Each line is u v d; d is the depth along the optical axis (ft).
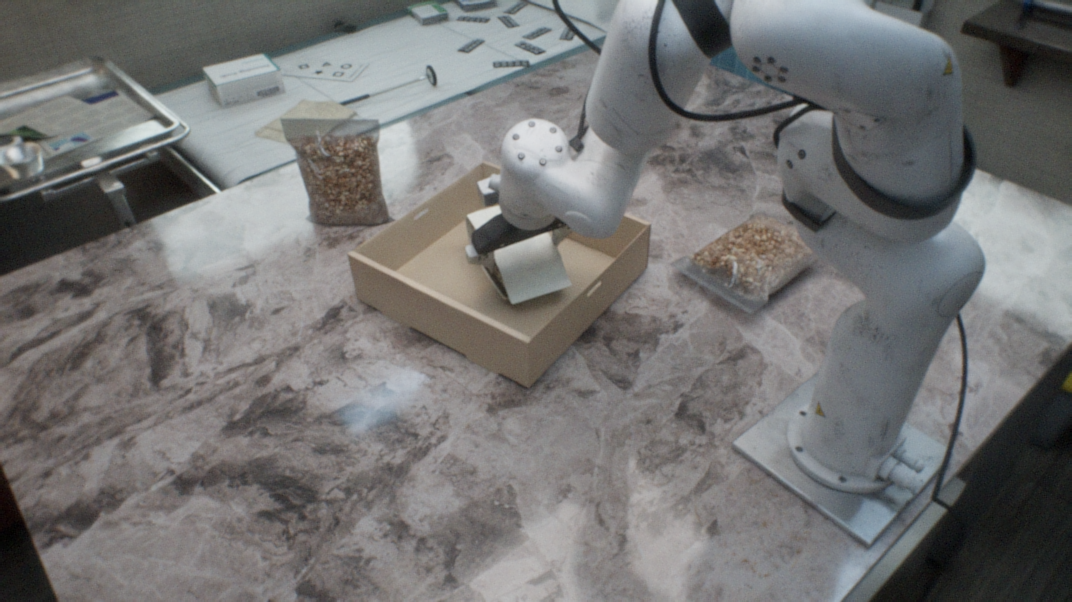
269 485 2.836
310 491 2.813
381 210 4.050
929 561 5.788
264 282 3.737
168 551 2.636
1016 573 5.713
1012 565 5.763
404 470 2.878
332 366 3.296
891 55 1.546
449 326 3.260
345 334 3.447
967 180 1.931
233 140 5.478
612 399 3.129
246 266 3.835
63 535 2.690
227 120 5.709
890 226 2.015
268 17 6.788
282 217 4.157
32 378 3.270
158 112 4.836
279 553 2.623
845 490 2.732
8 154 4.374
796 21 1.538
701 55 1.914
